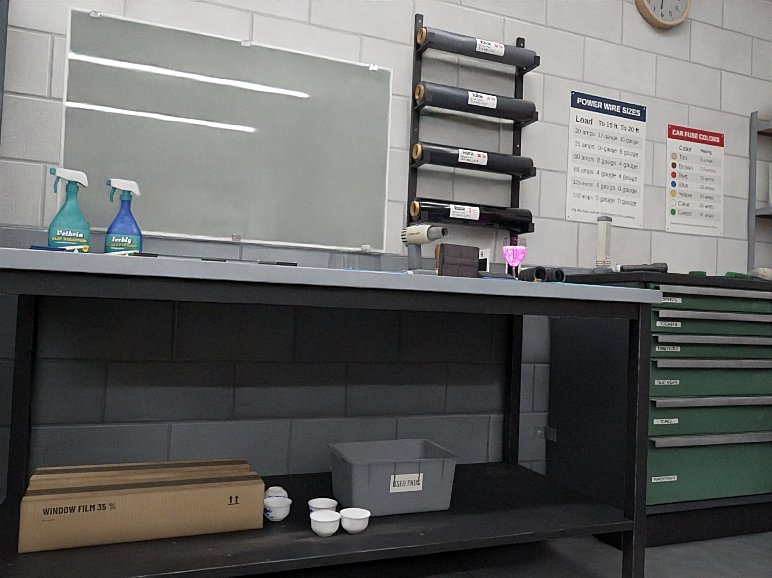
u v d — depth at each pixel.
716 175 2.904
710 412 2.176
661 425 2.093
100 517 1.447
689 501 2.164
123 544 1.458
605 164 2.665
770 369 2.289
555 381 2.487
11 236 1.852
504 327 2.476
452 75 2.405
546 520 1.753
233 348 2.086
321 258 2.202
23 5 1.872
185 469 1.698
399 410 2.304
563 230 2.587
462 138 2.417
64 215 1.707
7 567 1.310
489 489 2.037
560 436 2.440
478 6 2.452
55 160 1.898
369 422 2.260
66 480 1.577
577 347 2.370
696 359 2.155
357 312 2.249
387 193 2.286
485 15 2.463
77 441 1.909
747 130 2.990
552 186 2.570
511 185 2.492
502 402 2.467
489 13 2.470
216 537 1.525
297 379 2.165
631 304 1.787
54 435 1.887
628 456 1.806
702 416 2.162
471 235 2.426
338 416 2.217
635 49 2.742
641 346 1.791
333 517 1.610
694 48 2.871
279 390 2.141
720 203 2.911
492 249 2.460
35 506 1.395
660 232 2.781
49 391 1.883
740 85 2.977
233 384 2.084
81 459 1.913
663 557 2.079
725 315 2.167
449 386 2.382
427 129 2.362
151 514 1.492
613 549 2.132
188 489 1.527
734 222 2.950
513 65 2.420
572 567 1.965
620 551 2.116
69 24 1.906
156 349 1.997
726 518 2.299
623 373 2.135
